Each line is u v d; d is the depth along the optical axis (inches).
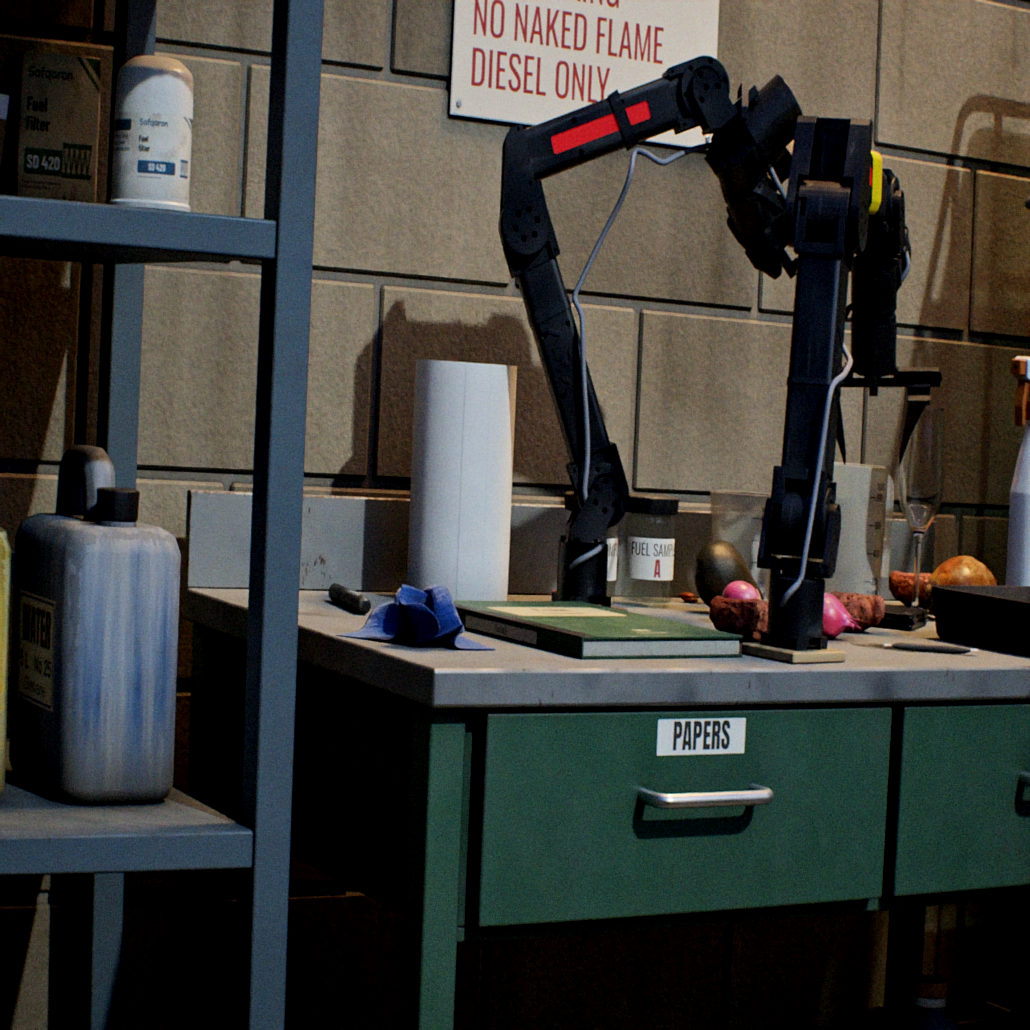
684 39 124.54
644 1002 126.55
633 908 92.12
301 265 89.23
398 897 93.49
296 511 89.63
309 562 111.99
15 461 107.41
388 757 94.41
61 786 90.98
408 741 92.87
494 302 119.73
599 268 122.82
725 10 126.10
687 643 95.89
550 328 108.32
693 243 125.74
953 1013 138.28
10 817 87.72
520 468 120.97
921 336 134.33
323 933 116.47
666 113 108.31
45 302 107.66
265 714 89.37
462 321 118.84
